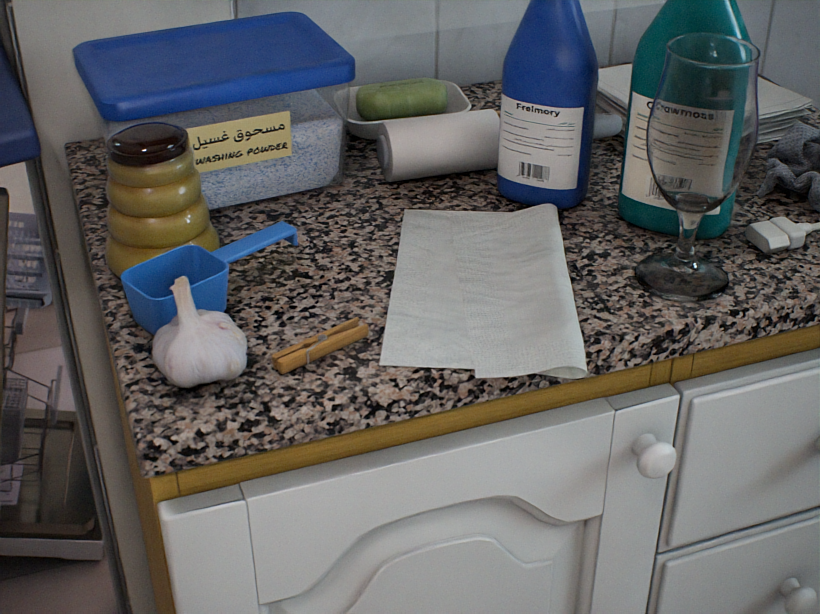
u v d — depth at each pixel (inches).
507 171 36.97
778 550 39.95
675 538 37.52
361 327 30.61
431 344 30.59
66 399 85.49
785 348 35.85
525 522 35.17
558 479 34.06
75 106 41.36
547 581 36.47
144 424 27.83
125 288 30.62
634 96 33.99
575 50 34.27
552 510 34.70
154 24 40.81
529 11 34.38
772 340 35.44
